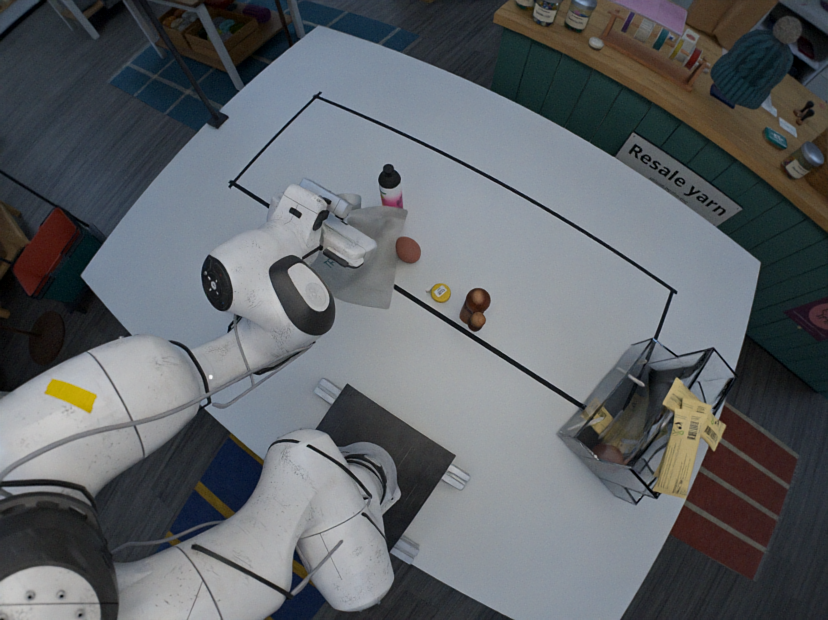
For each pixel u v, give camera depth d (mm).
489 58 2158
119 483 1417
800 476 1393
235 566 266
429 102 1085
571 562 719
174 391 272
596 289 910
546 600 693
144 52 2293
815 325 1173
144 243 952
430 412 827
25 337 1619
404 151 1027
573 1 888
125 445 228
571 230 957
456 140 1040
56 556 136
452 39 2216
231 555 275
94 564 153
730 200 1064
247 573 269
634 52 952
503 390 840
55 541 141
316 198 487
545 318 888
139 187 1892
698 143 996
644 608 1258
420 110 1075
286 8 2366
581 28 957
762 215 1021
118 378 235
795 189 833
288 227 483
